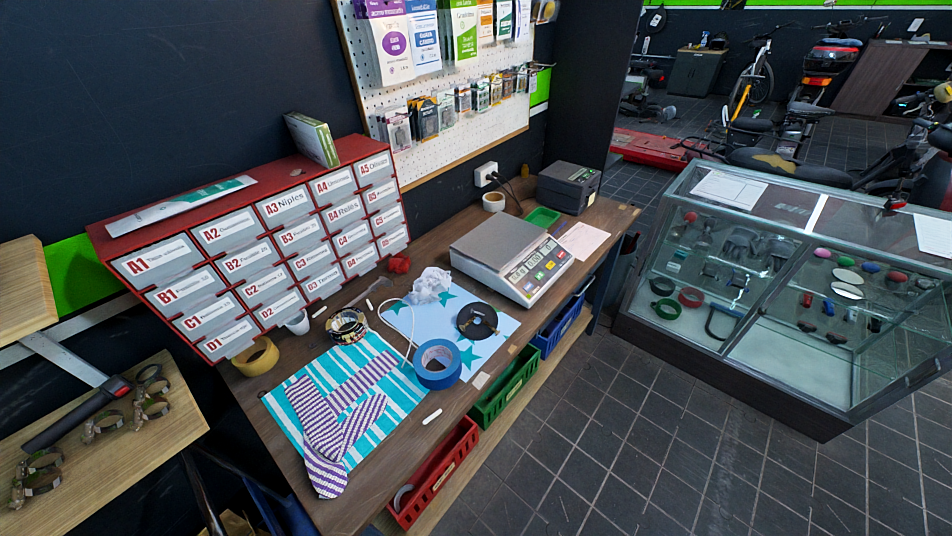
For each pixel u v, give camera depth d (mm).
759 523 1289
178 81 631
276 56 731
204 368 894
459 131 1222
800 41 4662
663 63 5810
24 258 508
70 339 666
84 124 567
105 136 590
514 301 1042
